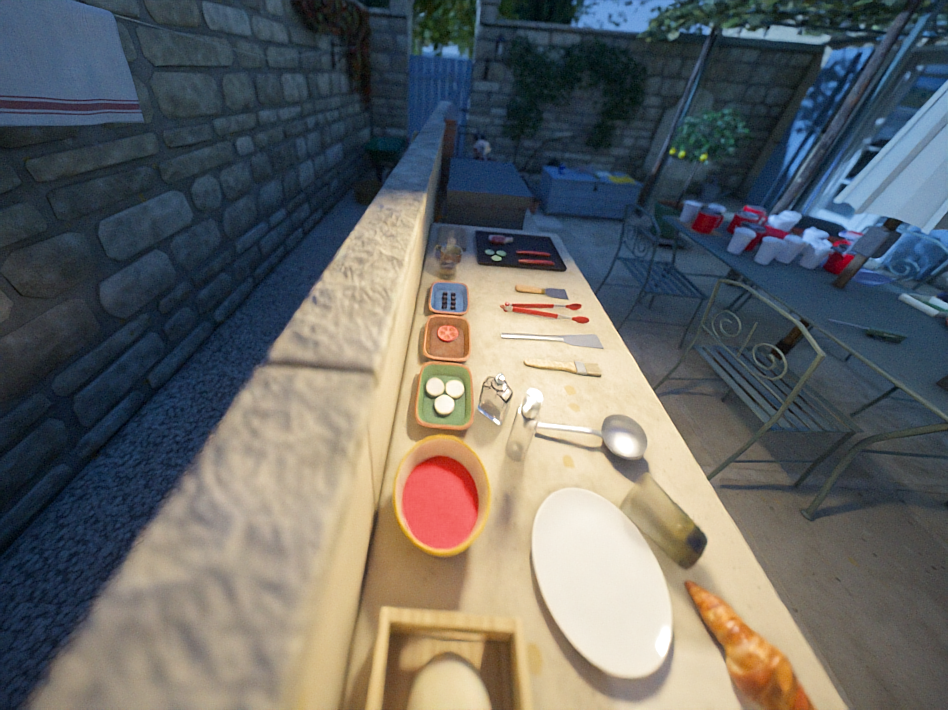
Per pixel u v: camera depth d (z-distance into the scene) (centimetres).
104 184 123.1
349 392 32.1
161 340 155.2
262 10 212.5
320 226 324.6
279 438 27.7
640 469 60.9
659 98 468.2
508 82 466.7
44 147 105.2
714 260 325.8
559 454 62.2
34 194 103.7
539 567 46.5
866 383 195.8
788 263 173.7
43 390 110.5
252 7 201.0
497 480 57.4
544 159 520.0
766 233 189.1
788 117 463.4
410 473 54.2
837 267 165.0
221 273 194.0
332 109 346.8
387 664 38.3
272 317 205.7
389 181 92.5
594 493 55.2
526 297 106.3
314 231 314.0
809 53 434.2
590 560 48.2
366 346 37.5
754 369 140.7
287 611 19.0
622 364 83.7
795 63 439.6
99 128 121.0
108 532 109.3
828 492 125.2
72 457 121.3
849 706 89.7
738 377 135.9
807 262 169.4
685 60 444.1
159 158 146.9
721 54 437.5
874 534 126.2
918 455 119.8
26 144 100.1
